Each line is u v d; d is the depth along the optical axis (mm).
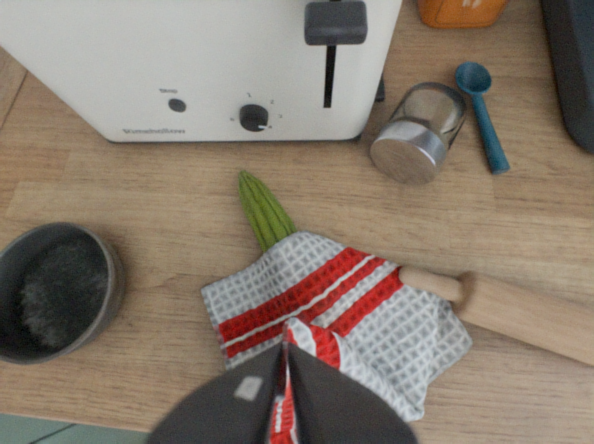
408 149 257
